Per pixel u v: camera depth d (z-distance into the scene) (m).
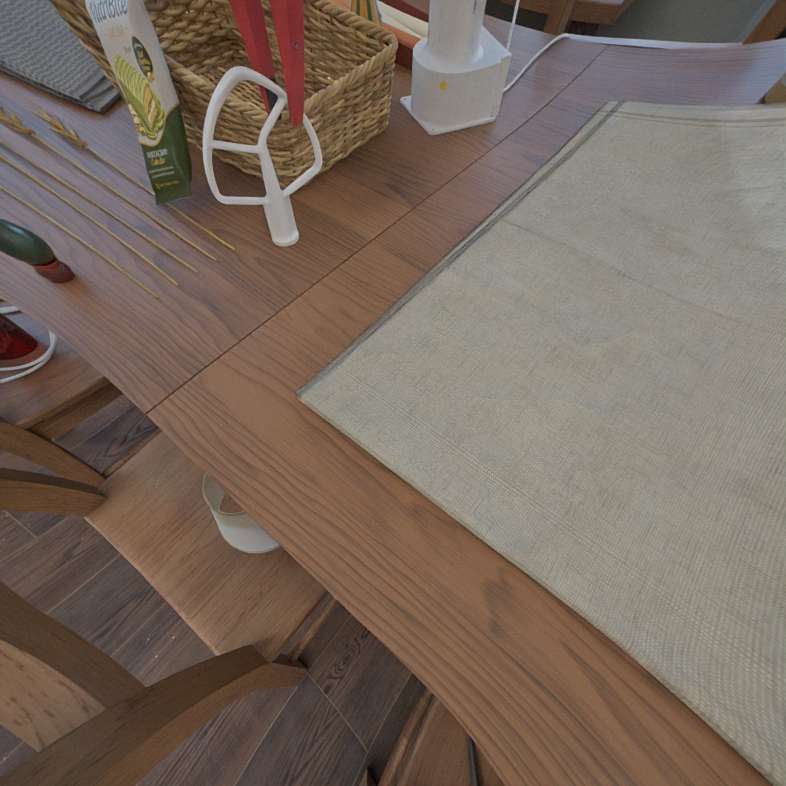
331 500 0.357
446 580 0.325
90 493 0.629
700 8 1.849
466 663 0.296
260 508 0.353
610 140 0.652
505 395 0.405
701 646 0.301
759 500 0.355
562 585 0.312
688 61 0.765
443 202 0.586
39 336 0.830
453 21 0.608
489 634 0.306
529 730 0.281
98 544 1.057
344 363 0.425
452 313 0.461
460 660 0.297
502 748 0.276
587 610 0.304
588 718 0.286
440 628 0.308
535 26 2.100
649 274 0.499
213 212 0.567
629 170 0.612
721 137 0.629
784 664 0.303
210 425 0.394
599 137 0.660
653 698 0.294
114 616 0.978
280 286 0.494
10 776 0.285
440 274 0.497
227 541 0.580
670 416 0.395
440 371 0.418
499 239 0.531
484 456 0.371
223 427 0.393
